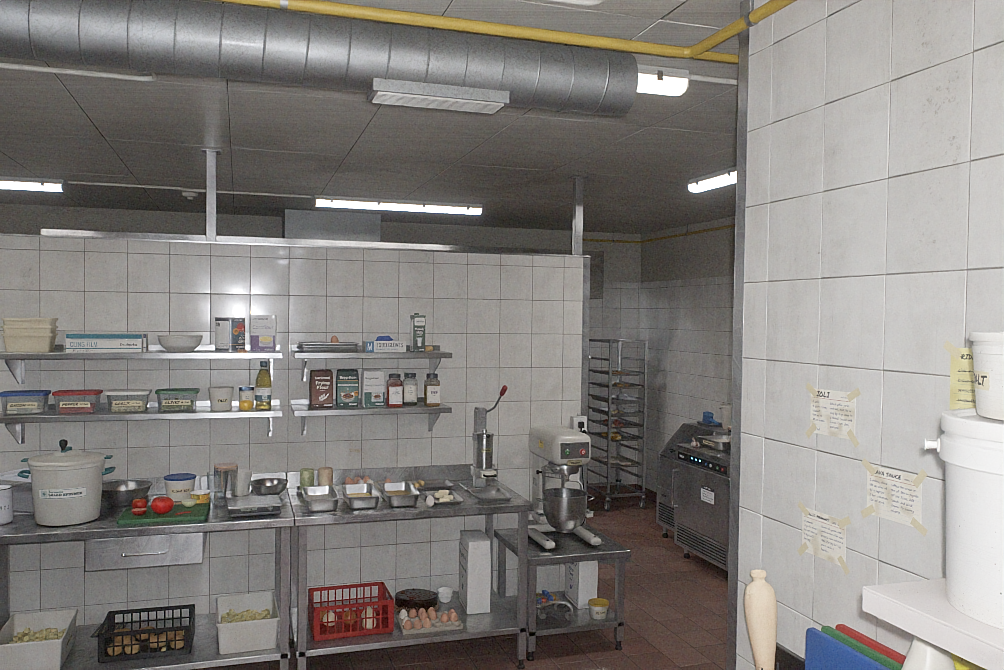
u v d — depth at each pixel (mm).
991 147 1487
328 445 4579
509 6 2291
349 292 4590
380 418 4664
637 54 2691
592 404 8338
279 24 2169
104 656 3740
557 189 5563
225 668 4213
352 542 4636
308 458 4548
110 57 2090
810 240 1957
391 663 4306
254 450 4459
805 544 1966
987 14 1496
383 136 3981
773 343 2091
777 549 2071
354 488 4313
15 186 5311
